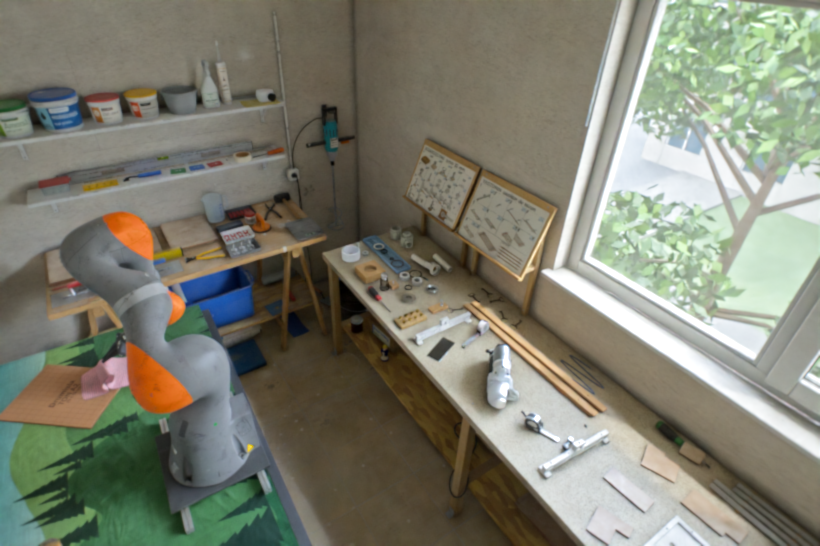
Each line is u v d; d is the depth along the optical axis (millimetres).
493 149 2166
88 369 1766
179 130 2643
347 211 3554
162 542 1282
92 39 2240
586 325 1999
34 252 2546
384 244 2747
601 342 1956
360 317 2923
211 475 1378
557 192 1924
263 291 3208
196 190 2859
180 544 1279
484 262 2467
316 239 2769
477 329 2138
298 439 2576
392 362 2748
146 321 1224
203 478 1374
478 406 1824
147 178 2535
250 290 2883
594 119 1705
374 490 2351
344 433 2615
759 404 1495
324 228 3515
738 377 1587
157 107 2401
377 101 2910
